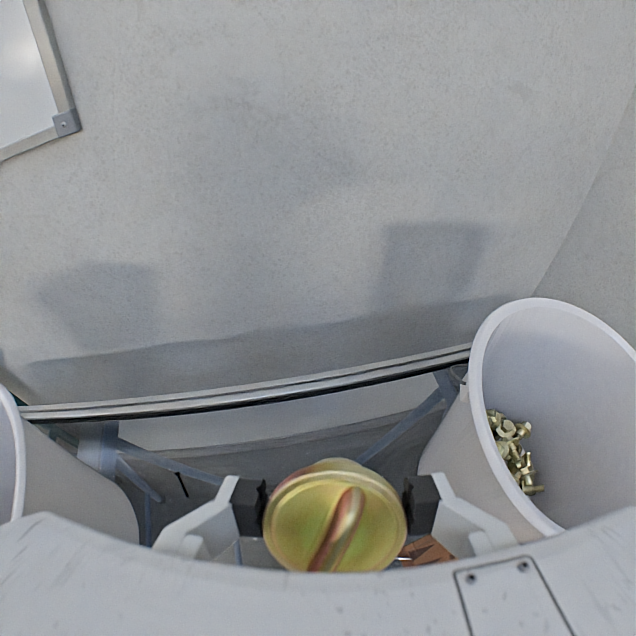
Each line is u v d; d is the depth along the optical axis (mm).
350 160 386
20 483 143
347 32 251
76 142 265
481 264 606
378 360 813
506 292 709
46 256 363
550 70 289
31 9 131
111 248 395
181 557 55
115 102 249
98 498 266
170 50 226
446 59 284
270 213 426
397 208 462
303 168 383
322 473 91
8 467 263
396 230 496
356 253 518
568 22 227
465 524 72
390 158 393
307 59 271
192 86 266
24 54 159
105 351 560
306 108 320
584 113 344
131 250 409
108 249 395
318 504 88
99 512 252
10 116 197
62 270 392
